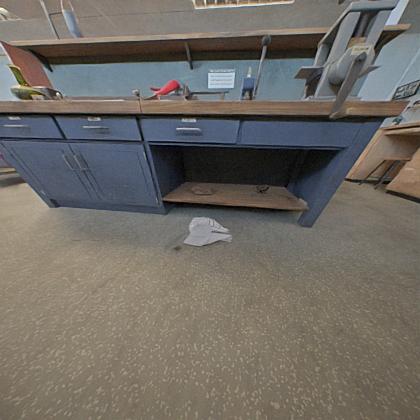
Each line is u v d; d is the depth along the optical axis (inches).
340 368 13.07
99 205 41.39
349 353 14.05
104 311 16.95
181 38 29.39
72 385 11.74
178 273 22.24
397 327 16.23
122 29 80.24
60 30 82.22
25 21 76.95
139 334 14.99
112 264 23.53
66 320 15.99
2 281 20.17
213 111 22.15
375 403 11.31
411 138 70.62
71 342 14.25
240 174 49.40
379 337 15.32
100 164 31.60
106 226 34.16
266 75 34.54
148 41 30.42
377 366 13.26
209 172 50.27
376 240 31.85
